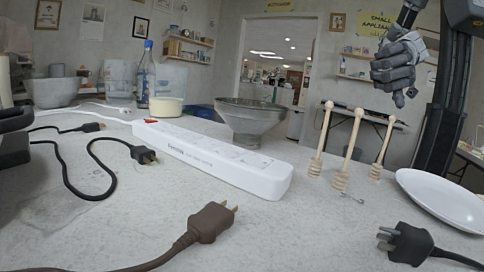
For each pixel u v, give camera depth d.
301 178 0.249
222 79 3.609
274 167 0.203
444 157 0.415
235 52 3.336
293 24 4.233
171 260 0.107
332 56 2.463
